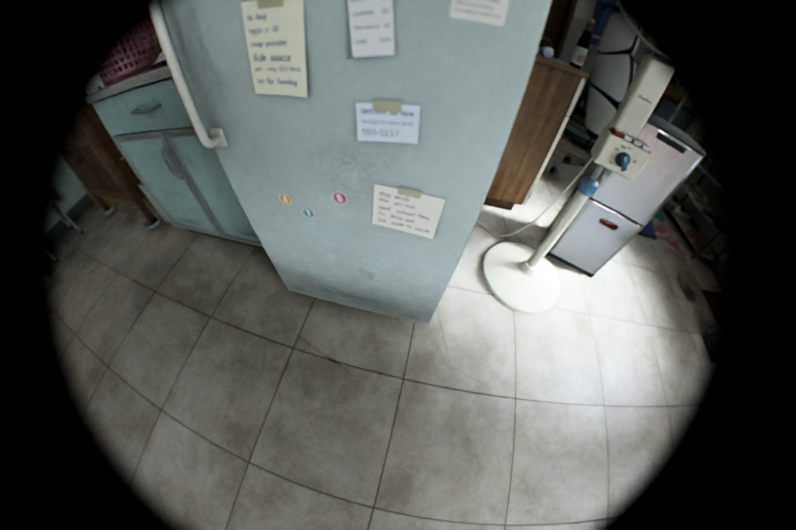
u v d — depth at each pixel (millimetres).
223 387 680
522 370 754
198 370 703
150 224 1135
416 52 232
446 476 558
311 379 727
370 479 552
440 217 424
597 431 596
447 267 531
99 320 756
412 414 673
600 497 458
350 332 836
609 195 724
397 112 295
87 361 633
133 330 757
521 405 679
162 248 1040
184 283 920
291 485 525
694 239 1163
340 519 477
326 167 395
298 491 516
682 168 496
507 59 212
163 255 1012
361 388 718
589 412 641
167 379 665
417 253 518
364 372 751
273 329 826
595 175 561
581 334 830
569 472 528
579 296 943
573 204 654
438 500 515
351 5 199
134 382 633
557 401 678
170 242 1067
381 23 211
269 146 381
